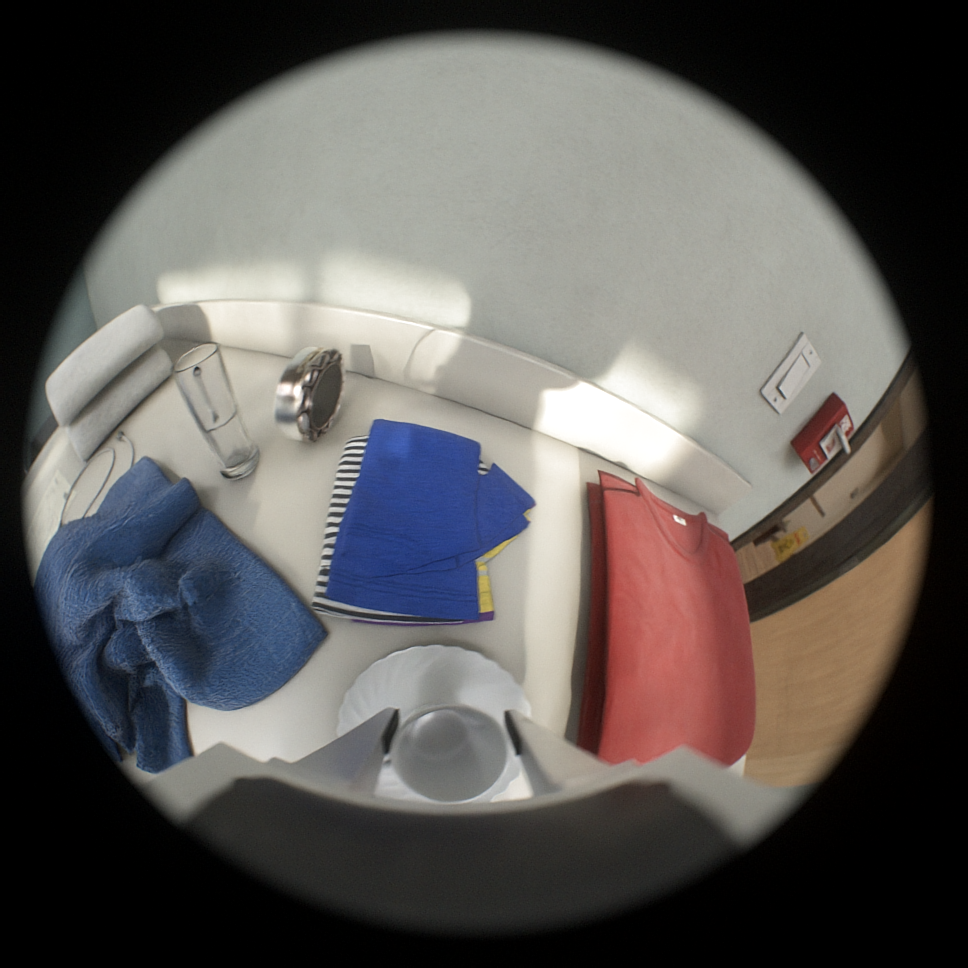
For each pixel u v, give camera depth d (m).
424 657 0.148
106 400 0.112
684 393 0.270
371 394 0.305
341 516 0.188
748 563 1.758
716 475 0.311
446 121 0.092
